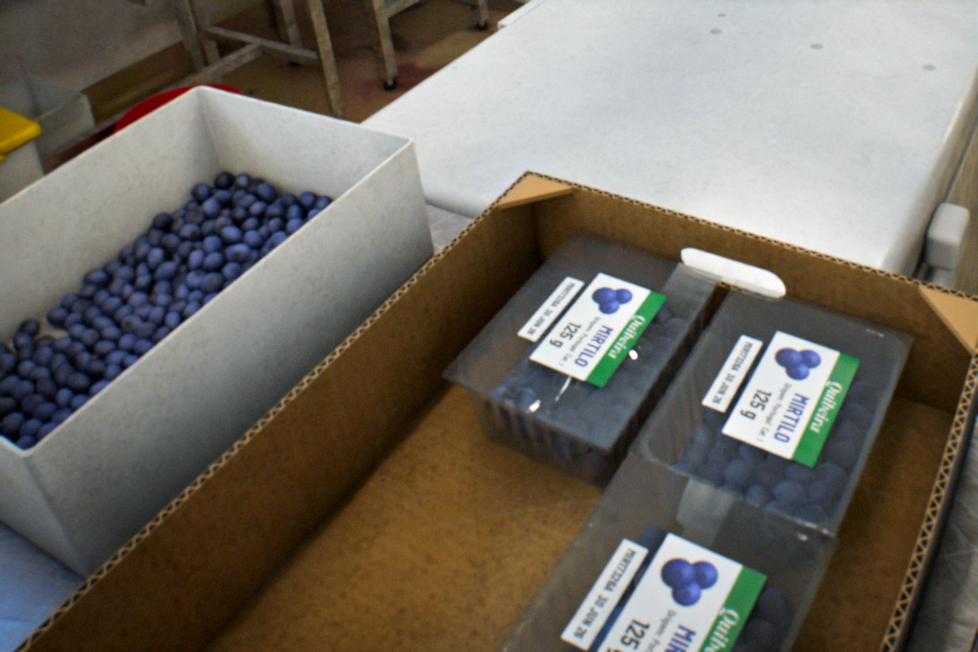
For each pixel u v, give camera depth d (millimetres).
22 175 1713
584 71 945
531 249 626
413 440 522
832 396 468
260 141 721
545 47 1001
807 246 677
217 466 409
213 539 409
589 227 600
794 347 499
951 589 425
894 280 498
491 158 808
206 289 628
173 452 482
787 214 712
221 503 412
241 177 741
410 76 2784
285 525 452
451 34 3038
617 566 391
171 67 2874
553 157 803
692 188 750
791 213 713
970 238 1045
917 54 937
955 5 1036
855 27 1001
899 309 504
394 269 638
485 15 3040
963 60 920
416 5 3276
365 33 3086
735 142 808
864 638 402
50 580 448
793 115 843
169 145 711
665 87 904
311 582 442
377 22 2607
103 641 361
